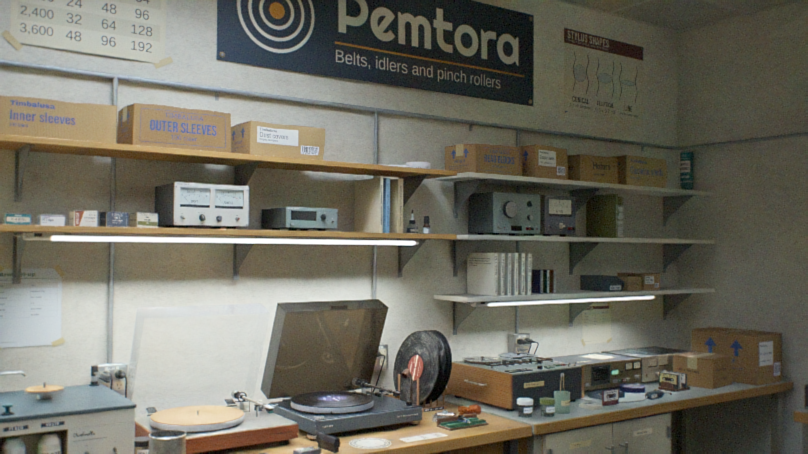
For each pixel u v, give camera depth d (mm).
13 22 2526
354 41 3250
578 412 3106
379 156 3325
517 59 3780
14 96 2312
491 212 3416
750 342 3792
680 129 4478
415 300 3419
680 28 4430
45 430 2114
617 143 4194
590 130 4075
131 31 2736
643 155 4315
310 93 3142
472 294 3476
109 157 2693
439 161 3507
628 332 4218
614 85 4181
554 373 3228
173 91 2824
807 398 3174
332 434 2703
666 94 4440
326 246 3171
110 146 2443
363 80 3270
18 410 2146
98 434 2192
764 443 4024
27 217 2376
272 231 2752
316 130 2878
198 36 2881
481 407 3186
